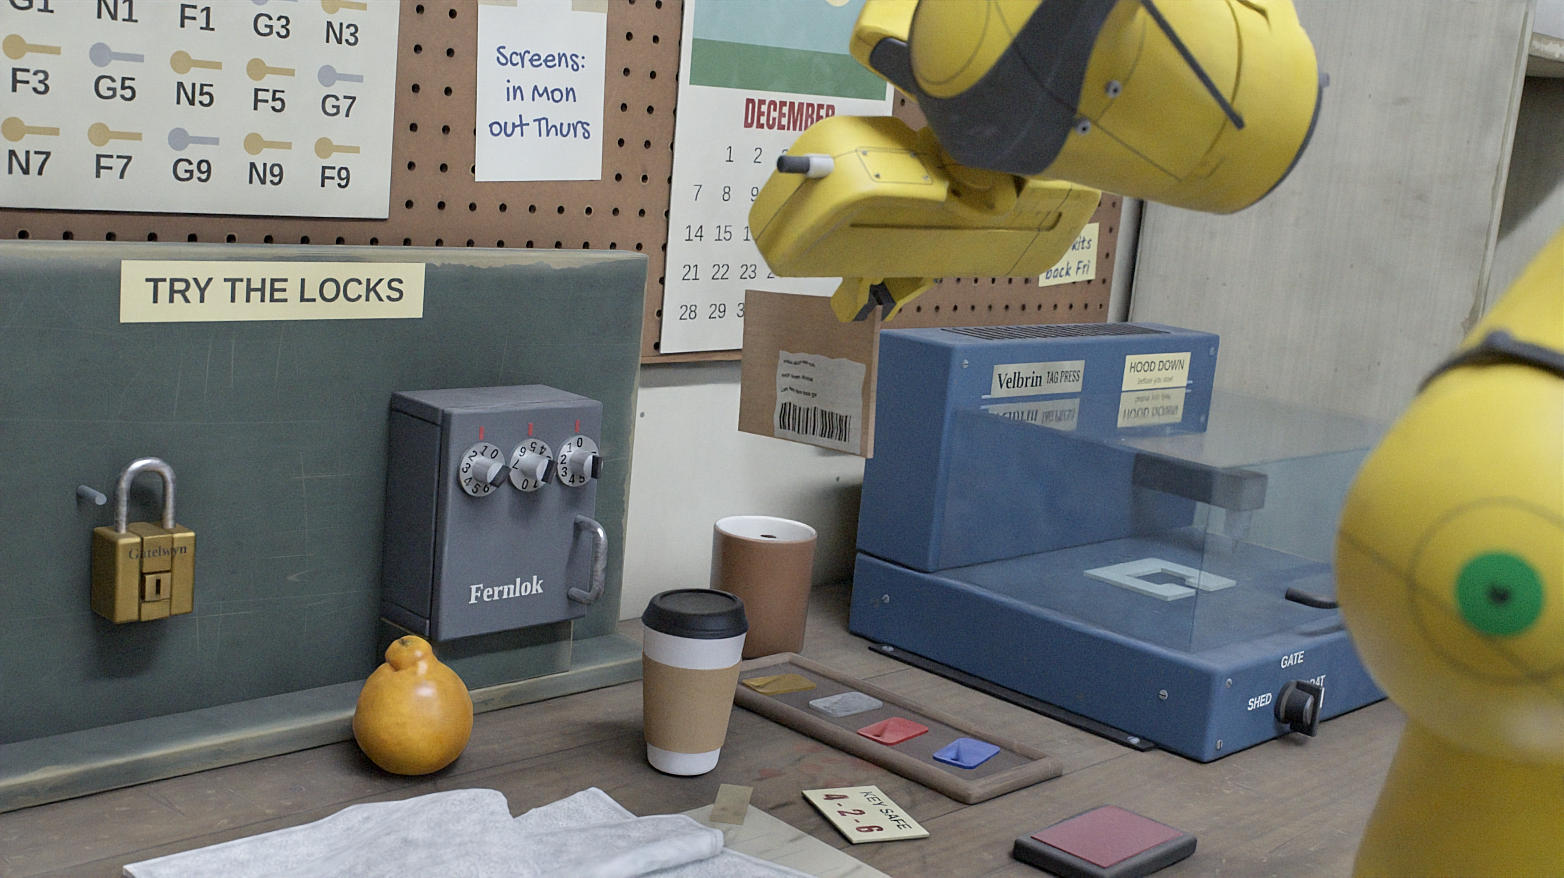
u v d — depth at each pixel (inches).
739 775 44.21
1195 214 69.44
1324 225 65.71
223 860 36.32
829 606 60.04
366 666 46.33
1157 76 27.74
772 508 60.45
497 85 48.11
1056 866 39.97
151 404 40.64
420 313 45.29
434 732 41.05
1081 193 37.13
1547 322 17.48
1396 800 21.87
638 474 55.76
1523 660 16.24
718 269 55.17
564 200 50.54
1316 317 66.19
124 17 40.45
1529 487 16.15
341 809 39.83
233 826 38.40
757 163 55.43
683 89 52.68
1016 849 40.70
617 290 49.78
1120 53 27.09
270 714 43.16
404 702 40.96
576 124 50.26
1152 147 28.46
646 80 51.77
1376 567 17.19
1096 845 40.61
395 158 46.35
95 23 40.02
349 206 45.54
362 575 45.67
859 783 44.48
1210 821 44.32
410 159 46.68
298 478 43.76
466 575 44.63
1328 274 65.73
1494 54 60.92
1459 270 62.30
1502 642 16.28
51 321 38.61
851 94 57.79
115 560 39.48
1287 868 41.88
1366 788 47.77
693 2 52.28
